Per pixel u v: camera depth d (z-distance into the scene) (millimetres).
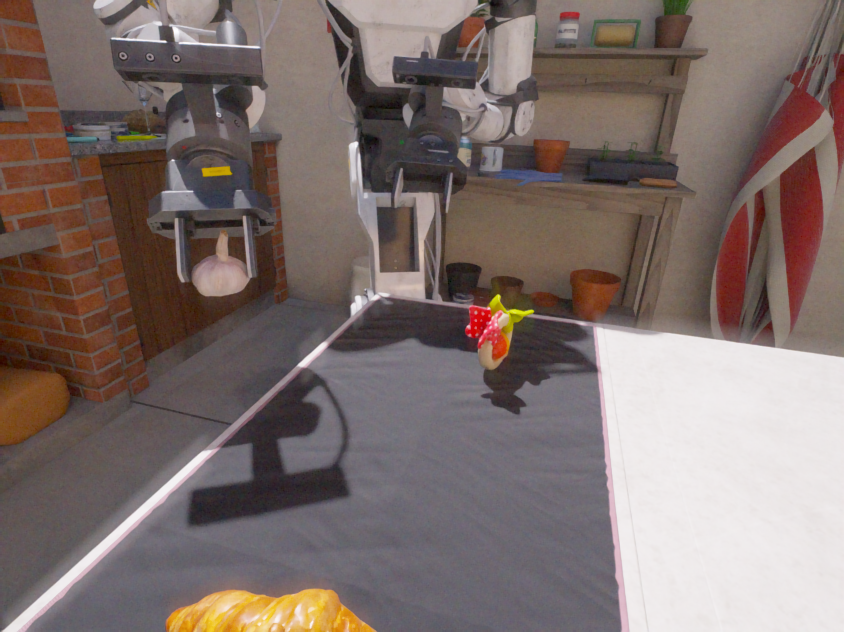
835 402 556
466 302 1985
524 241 2225
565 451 456
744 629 303
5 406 1319
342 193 2394
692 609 314
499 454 449
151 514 368
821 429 506
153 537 349
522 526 371
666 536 368
